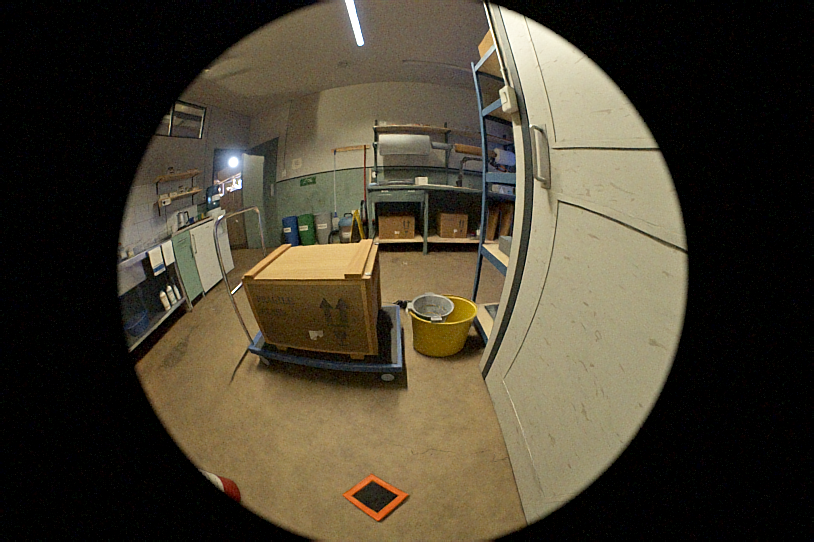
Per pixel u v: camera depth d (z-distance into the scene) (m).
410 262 2.373
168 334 0.731
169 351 0.589
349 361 0.848
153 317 0.615
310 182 2.825
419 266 2.269
